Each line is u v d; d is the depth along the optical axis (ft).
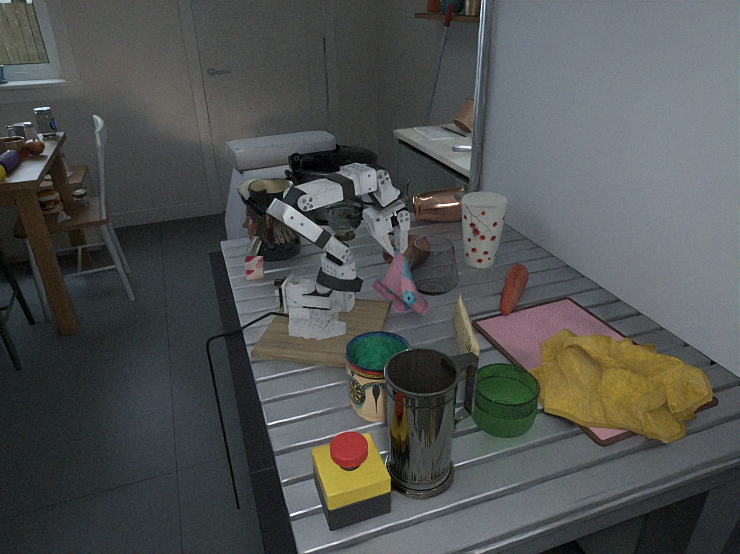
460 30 8.797
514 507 1.900
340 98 12.457
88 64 10.447
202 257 10.508
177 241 11.213
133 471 5.811
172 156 11.717
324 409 2.364
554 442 2.168
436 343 2.790
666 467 2.045
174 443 6.163
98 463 5.920
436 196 4.088
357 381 2.186
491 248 3.449
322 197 2.476
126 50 10.567
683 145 2.574
